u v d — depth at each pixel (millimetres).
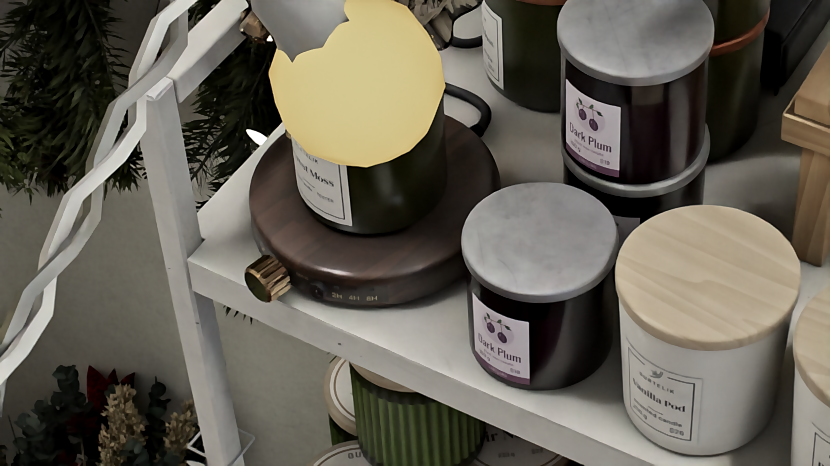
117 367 2173
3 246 2152
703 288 933
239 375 2043
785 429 984
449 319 1049
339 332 1050
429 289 1053
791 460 957
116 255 2034
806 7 1164
